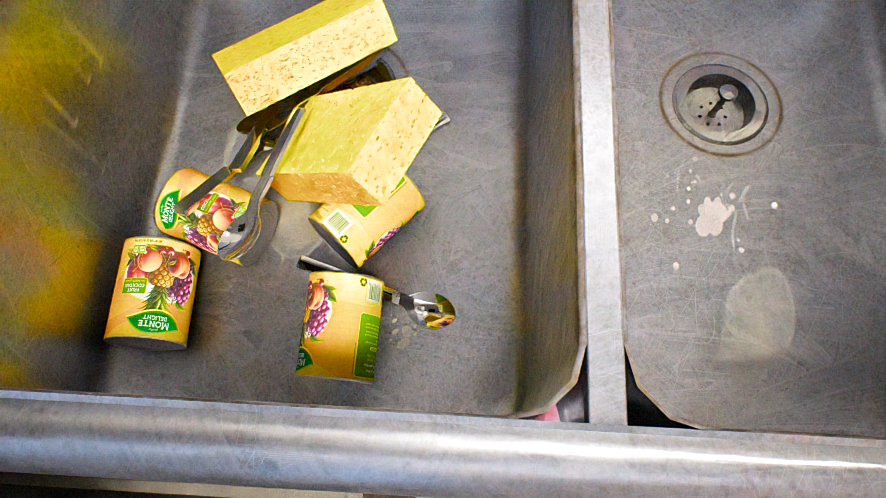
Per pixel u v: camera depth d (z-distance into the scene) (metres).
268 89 0.667
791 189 0.709
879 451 0.324
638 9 0.797
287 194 0.690
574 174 0.411
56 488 1.205
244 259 0.647
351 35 0.678
